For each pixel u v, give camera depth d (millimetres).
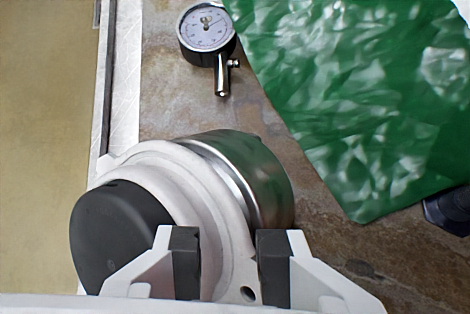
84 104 1409
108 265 218
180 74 386
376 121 329
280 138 342
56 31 1560
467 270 284
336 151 322
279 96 352
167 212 203
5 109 1470
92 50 1491
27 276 1220
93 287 233
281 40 356
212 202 216
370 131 325
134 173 216
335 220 310
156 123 371
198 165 218
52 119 1412
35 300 100
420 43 330
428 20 326
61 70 1485
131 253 201
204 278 198
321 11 343
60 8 1600
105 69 385
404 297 285
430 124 319
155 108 377
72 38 1532
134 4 433
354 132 327
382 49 335
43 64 1513
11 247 1265
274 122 348
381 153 312
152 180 210
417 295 284
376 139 320
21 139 1407
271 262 124
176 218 199
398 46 332
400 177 302
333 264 299
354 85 342
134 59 406
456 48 324
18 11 1639
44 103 1445
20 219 1294
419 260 291
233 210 209
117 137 376
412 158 305
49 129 1399
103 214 211
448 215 290
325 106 342
